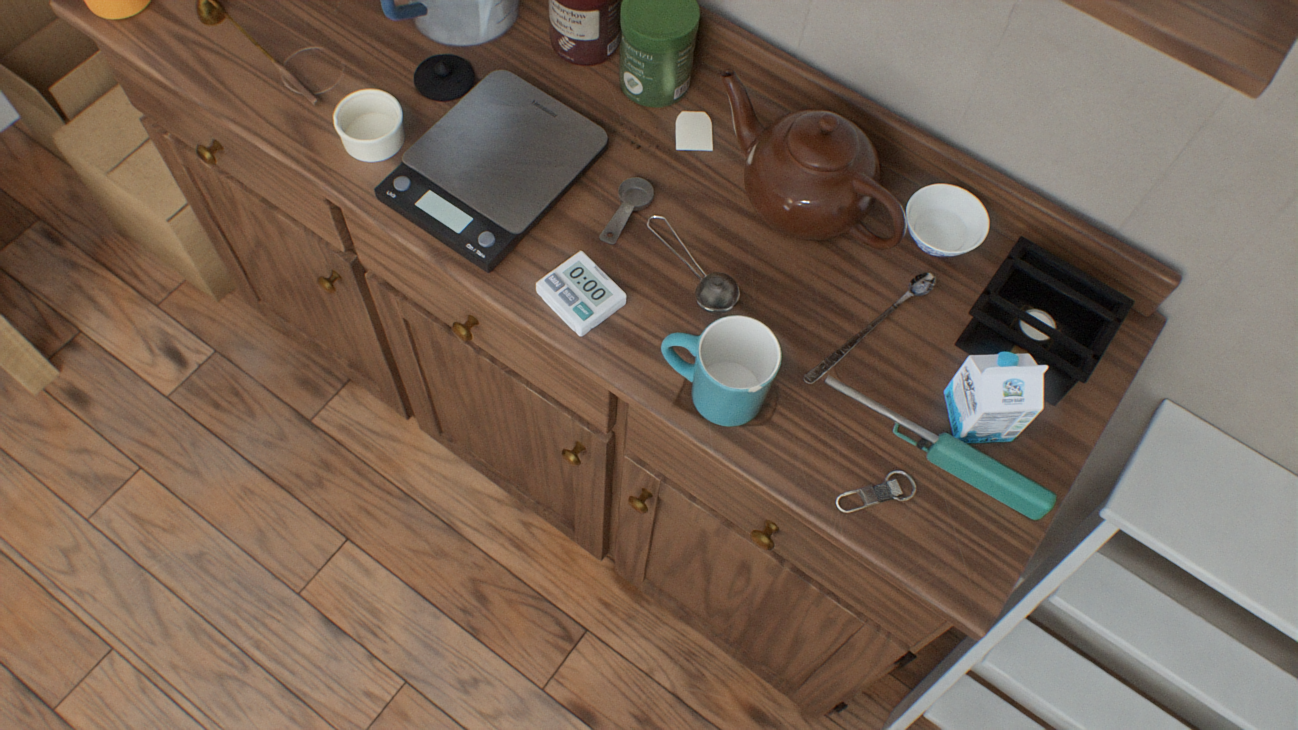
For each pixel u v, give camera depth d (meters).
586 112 1.245
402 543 1.904
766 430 1.071
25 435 1.967
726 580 1.429
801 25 1.182
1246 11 0.710
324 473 1.958
